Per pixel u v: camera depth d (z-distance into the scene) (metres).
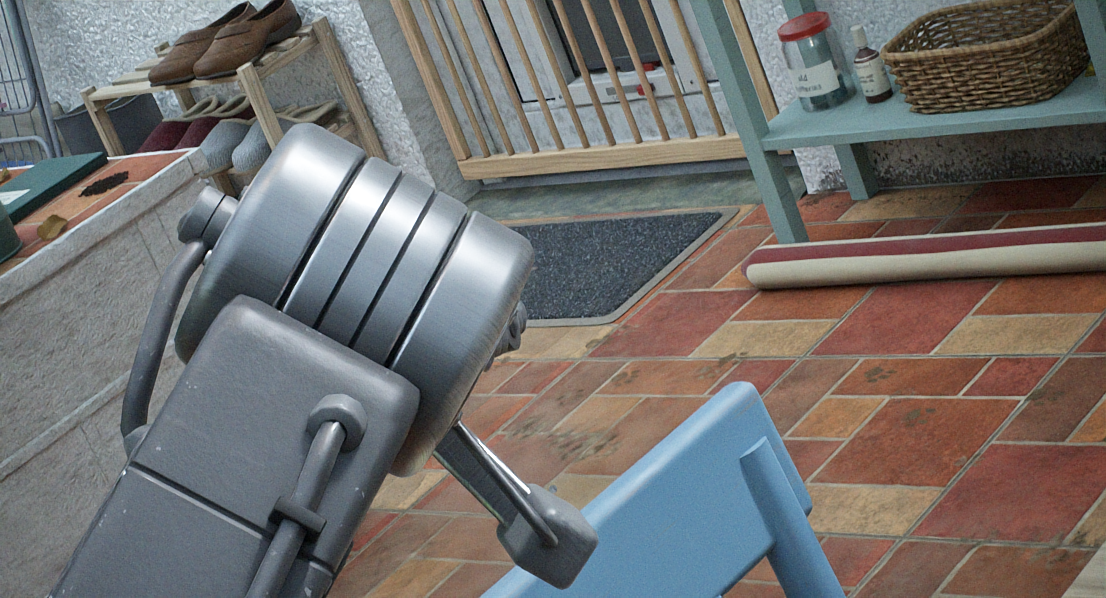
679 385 3.666
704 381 3.645
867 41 3.797
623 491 1.216
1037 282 3.529
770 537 1.273
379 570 3.463
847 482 3.182
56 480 3.302
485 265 0.565
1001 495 3.001
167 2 5.029
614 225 4.405
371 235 0.559
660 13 4.392
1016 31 3.711
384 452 0.543
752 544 1.264
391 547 3.519
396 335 0.556
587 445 3.587
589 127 4.661
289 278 0.554
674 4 4.234
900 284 3.705
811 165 4.174
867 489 3.144
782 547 1.277
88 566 0.517
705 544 1.243
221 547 0.526
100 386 3.358
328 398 0.540
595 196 4.594
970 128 3.596
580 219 4.513
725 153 4.332
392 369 0.557
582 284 4.189
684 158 4.400
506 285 0.564
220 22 4.830
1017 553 2.862
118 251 3.386
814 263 3.779
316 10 4.754
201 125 4.878
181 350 0.573
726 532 1.253
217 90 5.079
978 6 3.729
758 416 1.277
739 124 3.868
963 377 3.337
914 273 3.668
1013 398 3.228
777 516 1.272
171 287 0.570
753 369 3.619
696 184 4.445
